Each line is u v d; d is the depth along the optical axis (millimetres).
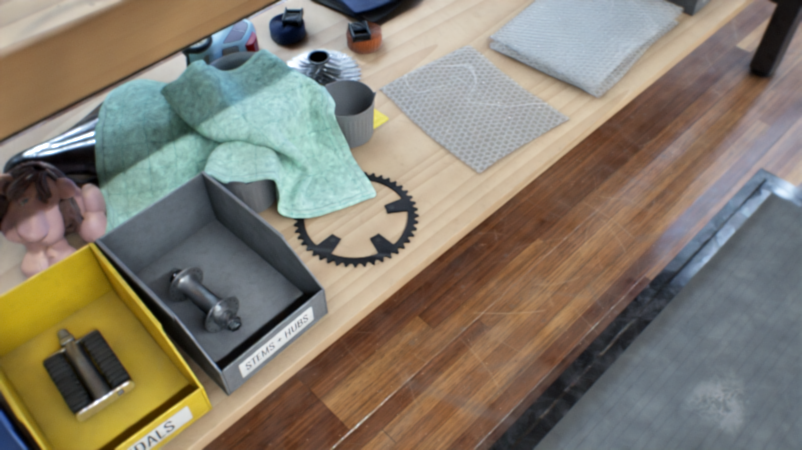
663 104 1579
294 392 1138
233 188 1014
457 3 1421
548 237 1339
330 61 1238
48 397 875
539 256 1311
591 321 1221
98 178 1061
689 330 1205
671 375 1152
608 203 1393
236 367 858
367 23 1336
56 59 313
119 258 955
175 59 1308
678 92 1605
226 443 1084
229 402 875
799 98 1592
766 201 1391
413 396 1133
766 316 1223
